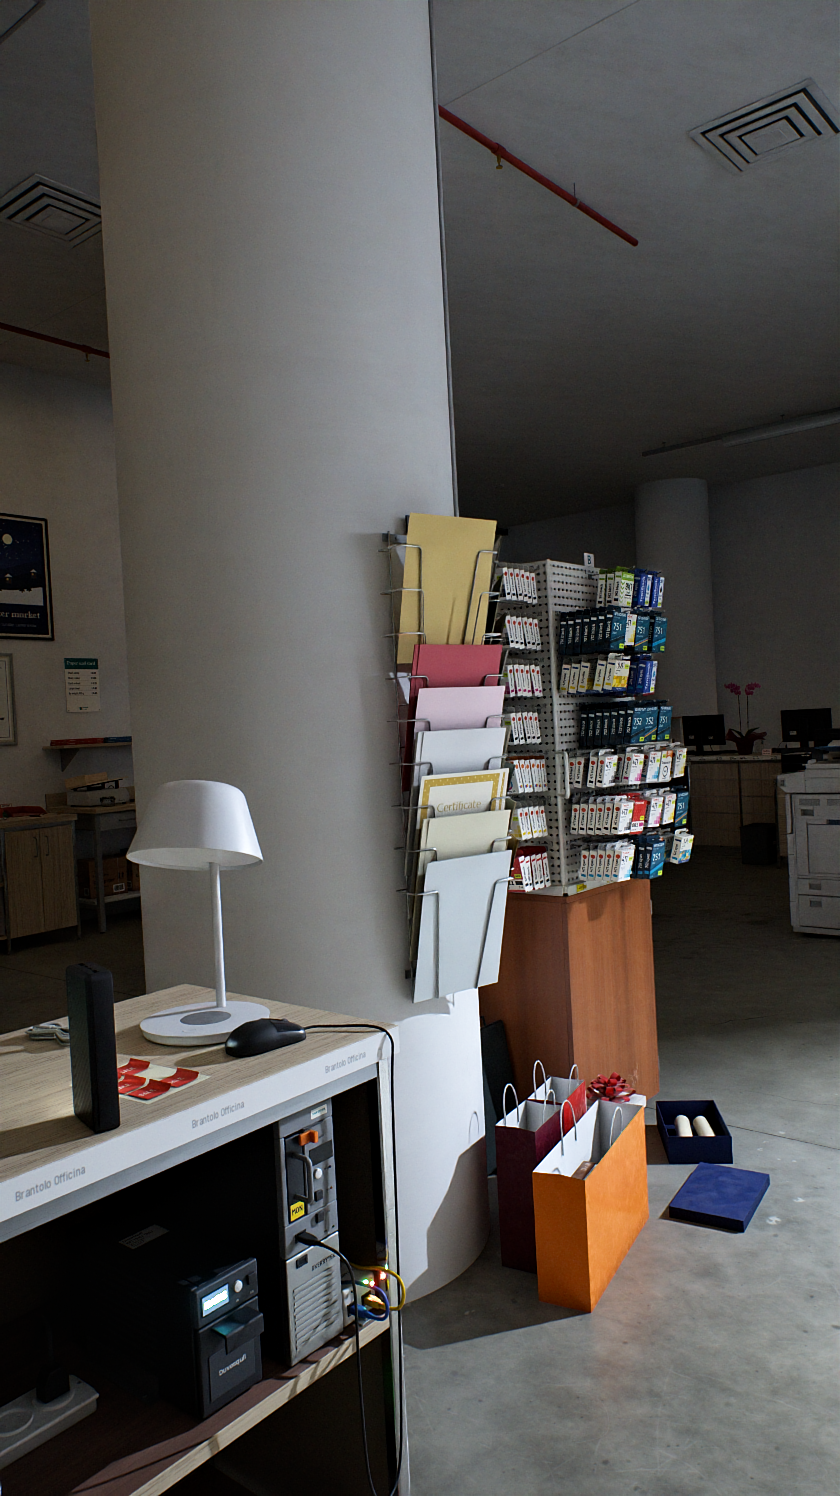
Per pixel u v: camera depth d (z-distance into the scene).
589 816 3.178
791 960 5.615
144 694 2.565
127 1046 1.474
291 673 2.397
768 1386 2.116
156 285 2.447
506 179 5.409
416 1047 2.511
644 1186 2.822
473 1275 2.595
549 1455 1.951
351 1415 1.581
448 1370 2.221
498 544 2.743
